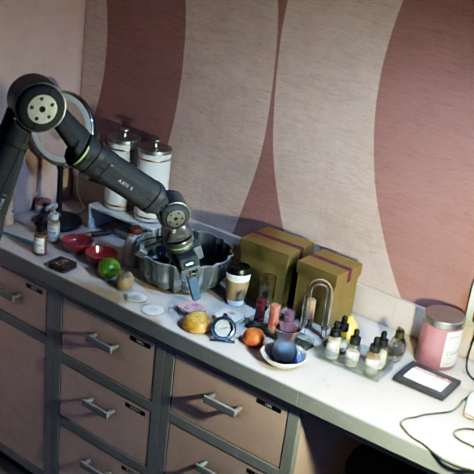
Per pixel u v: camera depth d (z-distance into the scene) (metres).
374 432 1.873
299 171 2.374
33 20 2.535
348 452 2.346
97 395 2.425
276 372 2.032
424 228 2.195
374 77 2.175
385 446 1.865
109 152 1.846
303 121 2.328
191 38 2.479
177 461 2.298
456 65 2.042
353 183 2.284
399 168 2.196
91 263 2.444
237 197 2.518
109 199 2.631
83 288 2.314
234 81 2.428
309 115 2.313
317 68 2.264
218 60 2.442
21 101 1.694
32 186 2.745
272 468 2.102
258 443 2.112
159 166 2.513
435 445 1.824
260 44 2.348
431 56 2.073
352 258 2.341
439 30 2.045
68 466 2.590
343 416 1.912
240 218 2.530
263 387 2.027
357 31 2.171
